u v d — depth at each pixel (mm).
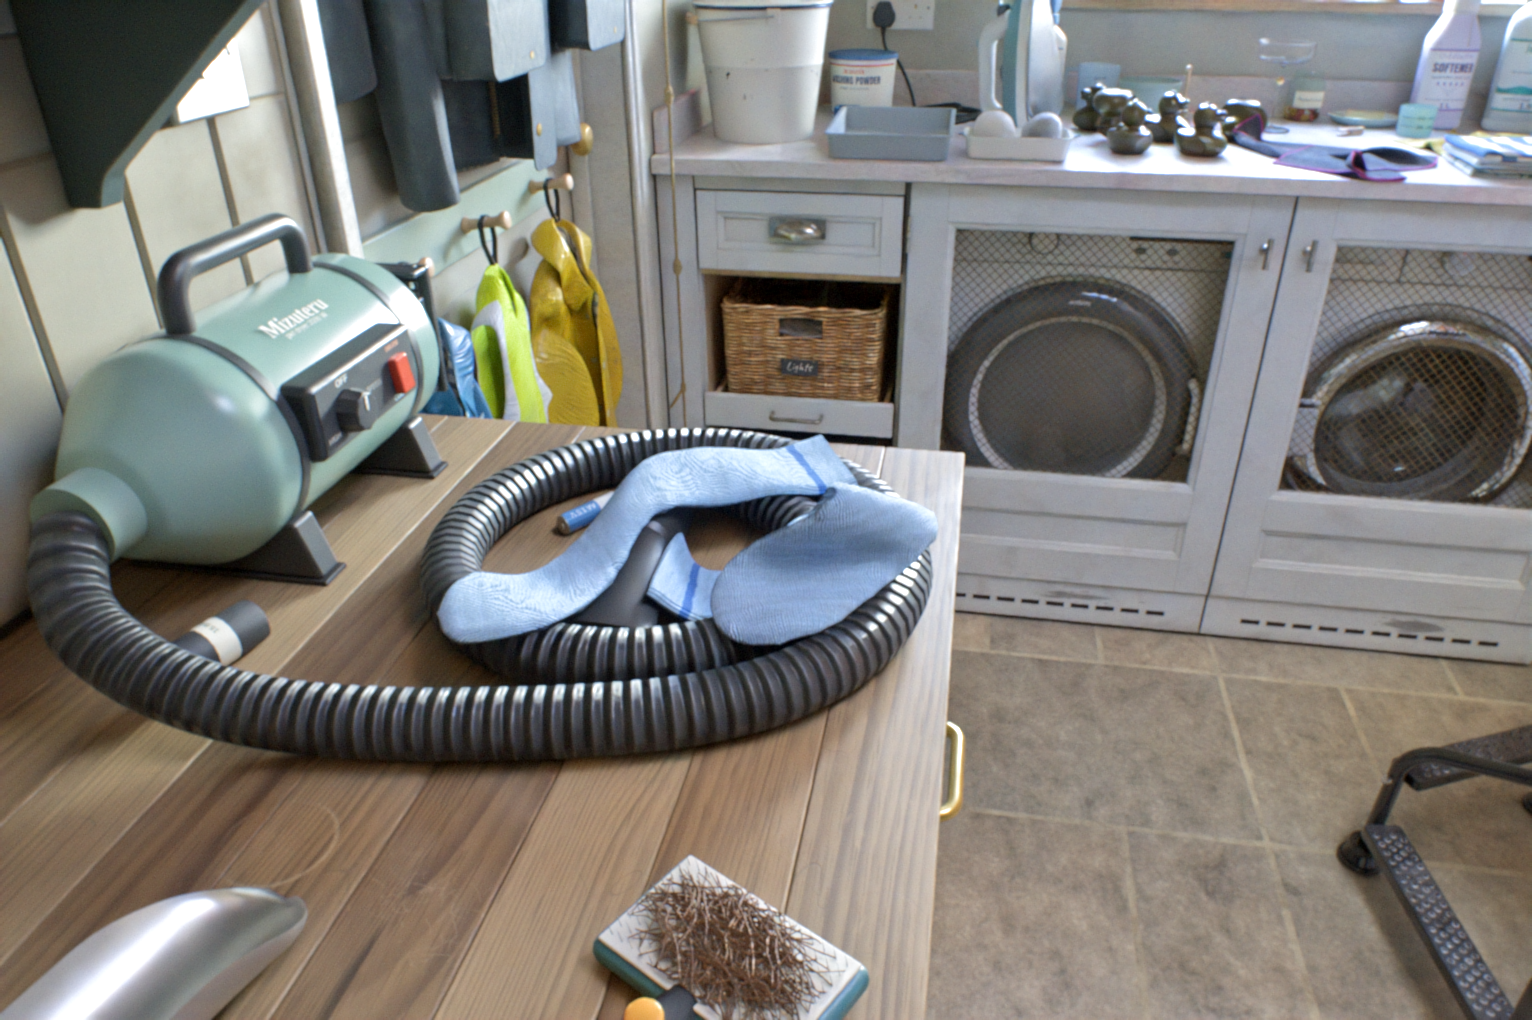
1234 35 2178
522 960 439
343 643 636
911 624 610
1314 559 2018
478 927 455
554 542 738
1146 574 2093
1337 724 1910
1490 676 2024
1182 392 1913
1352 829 1687
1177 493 1999
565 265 1591
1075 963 1477
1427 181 1651
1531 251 1685
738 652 580
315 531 691
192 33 601
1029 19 1880
